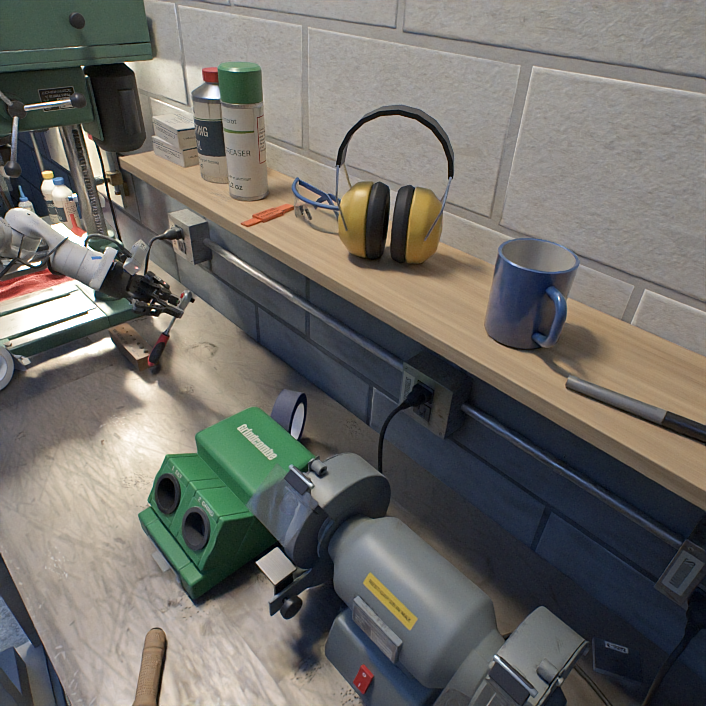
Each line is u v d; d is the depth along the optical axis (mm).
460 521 943
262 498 799
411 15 693
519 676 471
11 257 1023
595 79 564
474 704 568
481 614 597
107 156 1499
